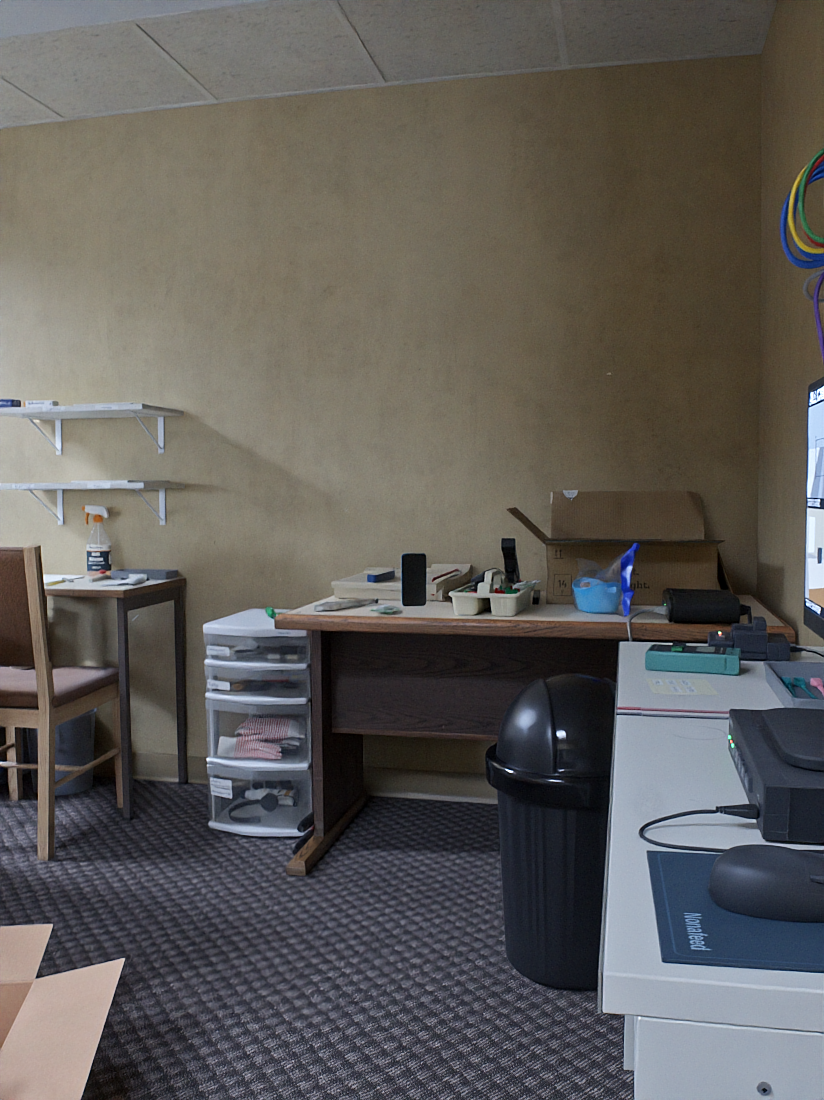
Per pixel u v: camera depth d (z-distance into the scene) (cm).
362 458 327.9
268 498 336.1
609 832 75.3
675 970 53.3
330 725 288.3
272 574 337.6
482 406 318.0
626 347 306.8
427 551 325.1
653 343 304.9
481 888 254.9
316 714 280.4
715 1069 52.2
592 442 311.0
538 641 274.3
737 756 86.2
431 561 325.0
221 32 279.0
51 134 345.2
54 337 350.0
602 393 309.4
